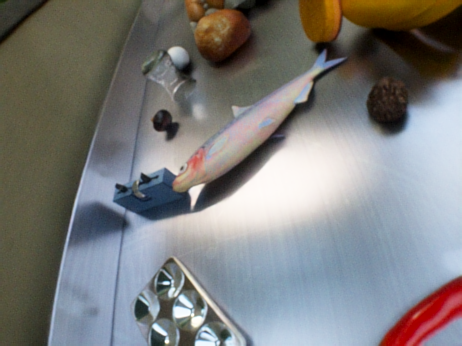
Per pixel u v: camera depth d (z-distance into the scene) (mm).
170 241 303
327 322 160
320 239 198
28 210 316
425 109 181
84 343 248
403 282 140
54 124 406
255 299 206
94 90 517
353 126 226
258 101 299
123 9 772
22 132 352
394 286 142
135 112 515
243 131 272
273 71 338
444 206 143
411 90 197
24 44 408
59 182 373
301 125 267
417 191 161
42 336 253
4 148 319
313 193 223
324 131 245
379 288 149
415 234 149
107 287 309
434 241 138
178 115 432
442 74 181
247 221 253
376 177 190
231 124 291
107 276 317
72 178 395
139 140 474
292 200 233
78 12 575
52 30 480
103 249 331
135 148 468
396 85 181
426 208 151
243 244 242
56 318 240
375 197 183
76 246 302
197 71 469
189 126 396
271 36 381
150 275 295
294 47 335
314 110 265
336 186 211
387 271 151
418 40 211
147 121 492
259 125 269
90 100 496
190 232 291
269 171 265
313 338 160
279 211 236
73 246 299
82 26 567
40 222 323
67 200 372
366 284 156
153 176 317
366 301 150
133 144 470
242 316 205
